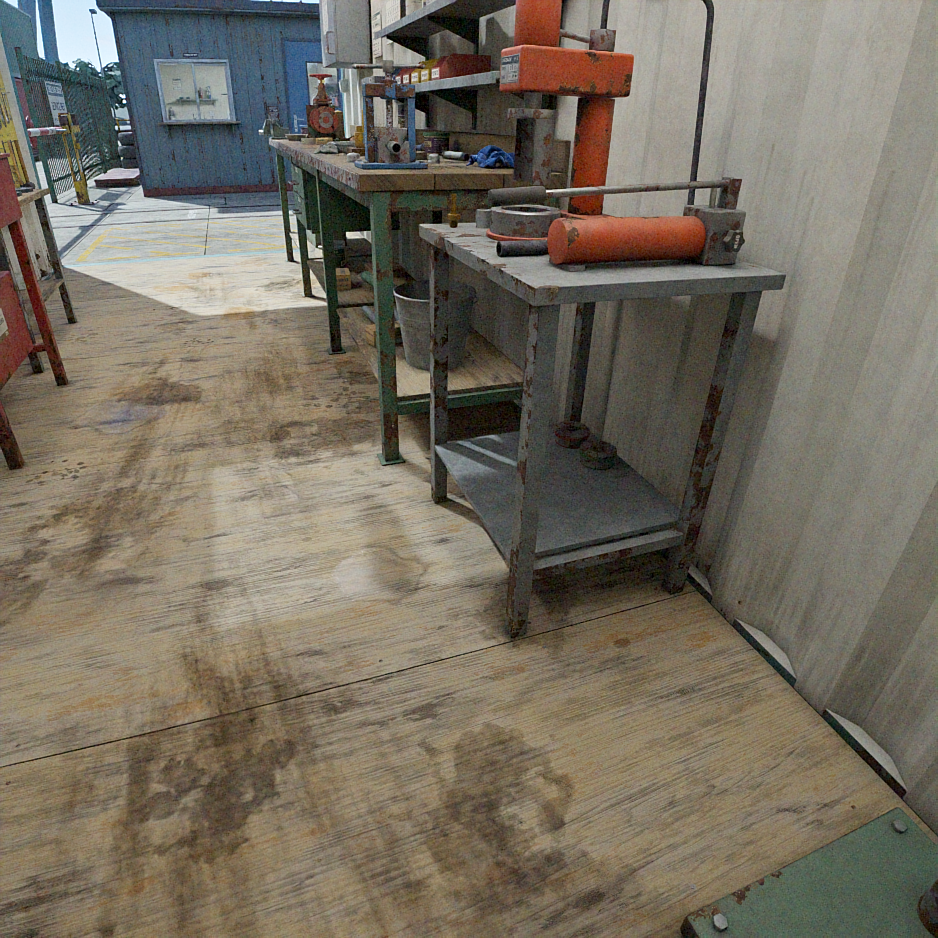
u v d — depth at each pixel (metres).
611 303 1.742
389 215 1.651
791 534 1.236
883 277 0.963
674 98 1.311
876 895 0.850
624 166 1.574
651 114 1.413
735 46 1.165
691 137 1.318
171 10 7.503
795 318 1.120
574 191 1.012
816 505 1.175
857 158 0.941
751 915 0.833
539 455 1.134
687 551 1.439
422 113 3.050
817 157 1.044
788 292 1.157
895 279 0.951
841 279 1.010
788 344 1.144
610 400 1.789
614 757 1.113
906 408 0.950
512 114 1.193
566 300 0.970
